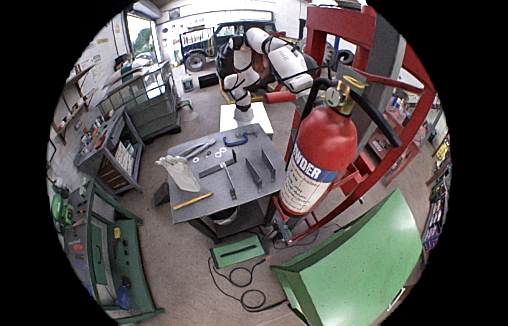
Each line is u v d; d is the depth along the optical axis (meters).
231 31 5.437
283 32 2.532
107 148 0.921
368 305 0.213
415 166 1.707
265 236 1.287
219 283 1.009
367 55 0.280
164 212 1.407
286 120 2.278
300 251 1.177
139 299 0.624
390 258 0.313
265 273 1.072
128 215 1.066
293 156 0.267
